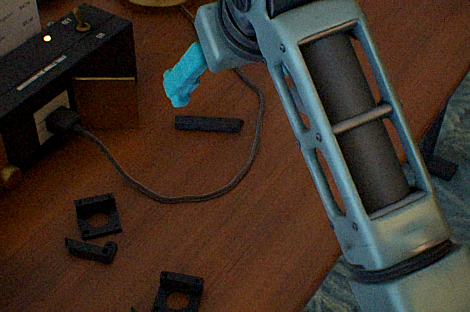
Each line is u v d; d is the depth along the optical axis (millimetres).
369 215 465
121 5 1071
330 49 469
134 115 854
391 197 470
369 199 471
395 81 956
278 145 862
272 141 867
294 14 465
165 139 864
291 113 499
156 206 787
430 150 2070
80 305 694
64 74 807
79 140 859
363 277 481
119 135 867
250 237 759
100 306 694
